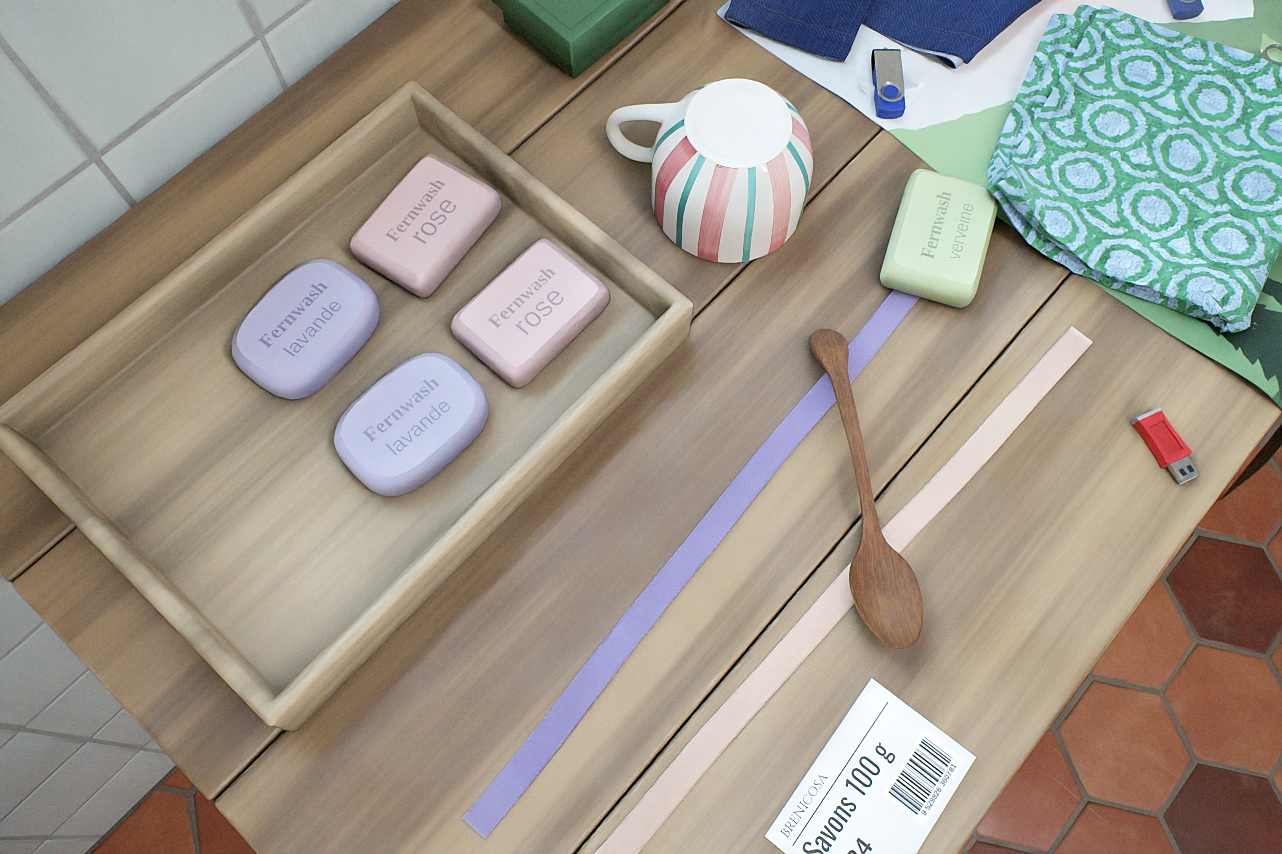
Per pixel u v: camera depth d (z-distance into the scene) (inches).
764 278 25.57
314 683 20.37
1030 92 27.16
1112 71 27.24
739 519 23.26
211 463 23.26
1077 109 26.79
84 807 48.75
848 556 22.97
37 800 44.68
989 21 27.90
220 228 25.89
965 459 23.83
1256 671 56.47
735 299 25.34
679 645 22.20
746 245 24.95
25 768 42.04
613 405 23.77
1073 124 26.61
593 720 21.60
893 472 23.74
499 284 23.98
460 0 28.69
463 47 28.10
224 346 24.34
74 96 23.63
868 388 24.50
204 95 26.42
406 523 22.80
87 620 22.26
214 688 21.76
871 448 23.93
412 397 22.90
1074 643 22.33
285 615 22.02
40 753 42.16
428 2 28.65
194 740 21.38
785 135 23.52
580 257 25.34
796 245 25.93
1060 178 25.91
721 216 23.93
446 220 24.60
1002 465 23.82
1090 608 22.61
